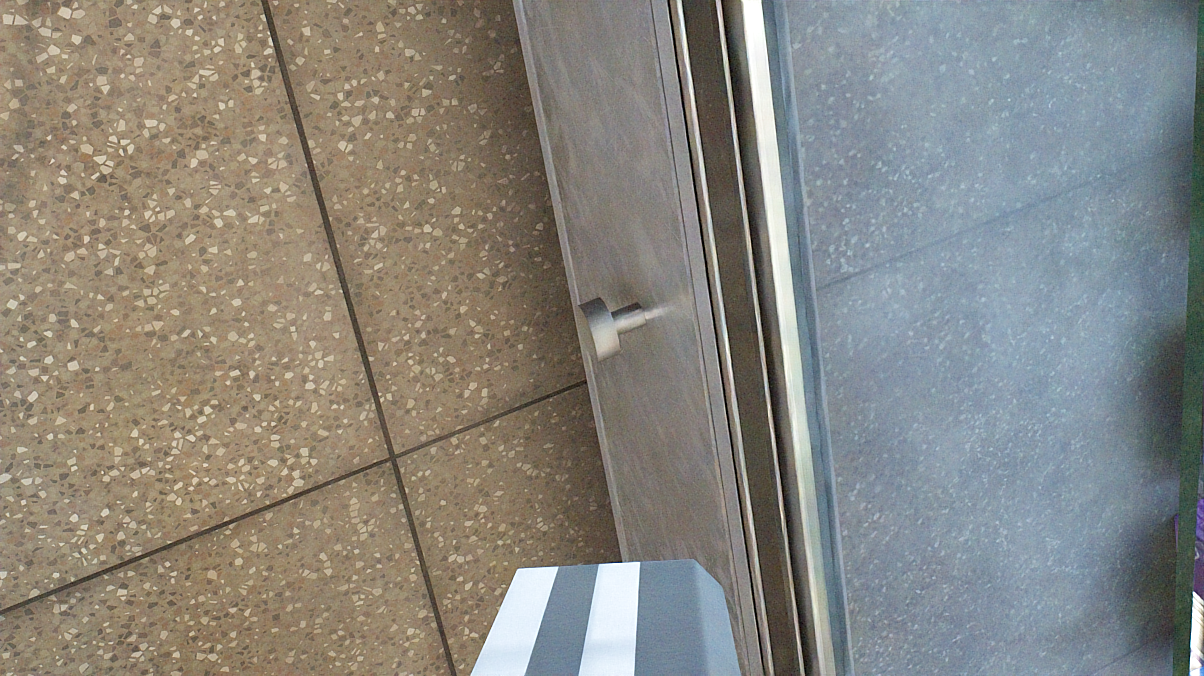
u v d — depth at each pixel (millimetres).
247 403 785
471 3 761
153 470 773
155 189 718
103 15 677
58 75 677
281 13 716
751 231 489
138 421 759
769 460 532
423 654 906
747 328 505
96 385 741
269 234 755
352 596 864
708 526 601
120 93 693
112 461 761
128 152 705
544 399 877
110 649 801
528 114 801
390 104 760
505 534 901
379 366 815
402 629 891
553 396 880
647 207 546
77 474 754
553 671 66
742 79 453
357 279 789
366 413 822
